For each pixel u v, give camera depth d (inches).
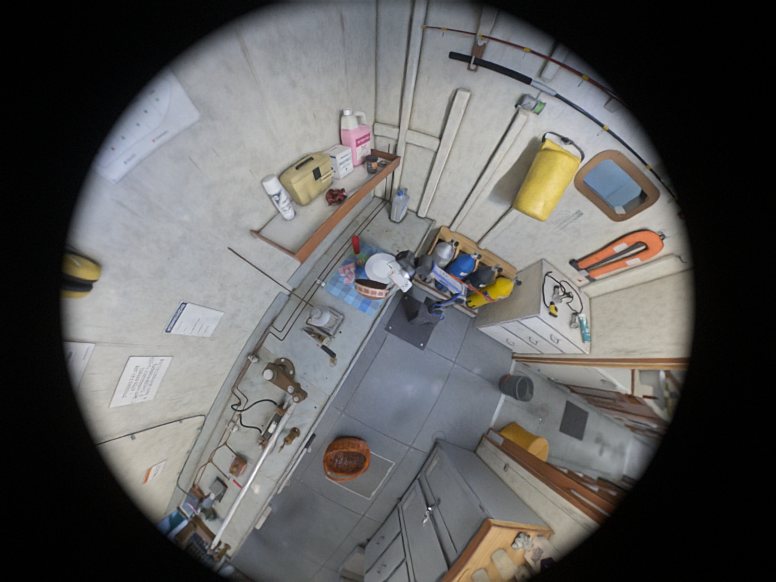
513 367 57.94
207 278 17.99
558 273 35.42
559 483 17.89
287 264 34.44
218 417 28.77
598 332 27.46
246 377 33.33
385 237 47.77
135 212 7.05
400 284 26.23
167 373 15.18
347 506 38.73
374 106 25.51
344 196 24.12
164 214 9.59
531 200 20.81
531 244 36.08
